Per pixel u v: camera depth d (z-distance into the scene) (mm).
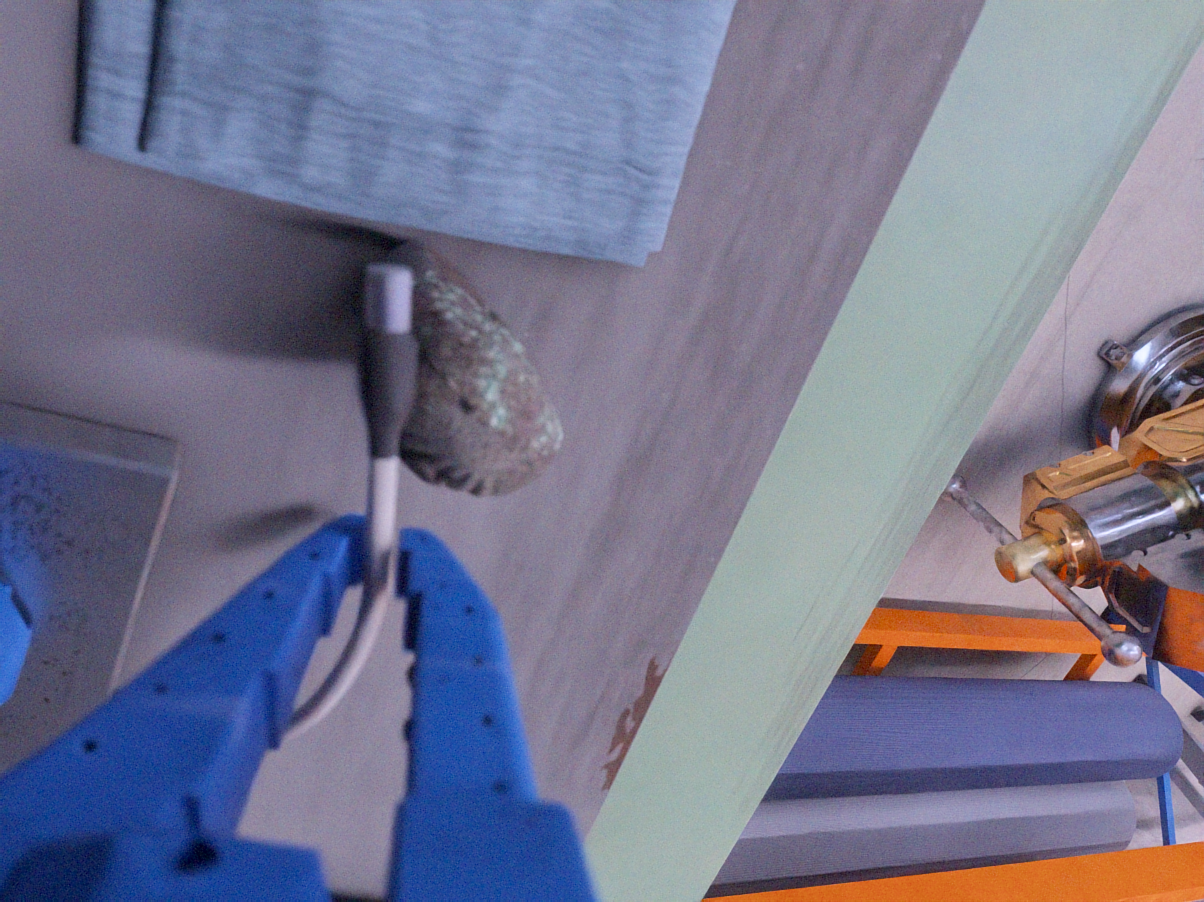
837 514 344
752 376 270
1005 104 272
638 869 431
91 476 201
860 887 1010
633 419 264
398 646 281
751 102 224
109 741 93
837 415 317
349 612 268
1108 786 1896
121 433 212
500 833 81
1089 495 1418
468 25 180
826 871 1518
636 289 242
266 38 172
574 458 265
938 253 293
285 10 169
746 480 292
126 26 171
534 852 80
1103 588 1395
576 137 200
